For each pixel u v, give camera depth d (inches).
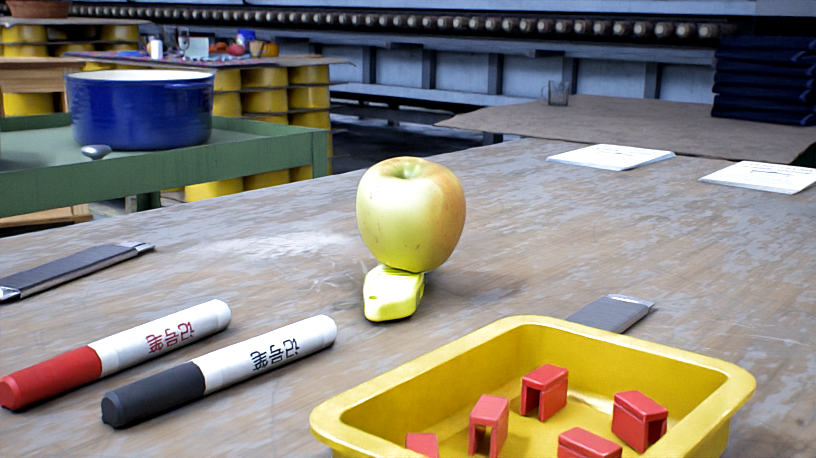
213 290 22.63
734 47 118.64
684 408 15.24
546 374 15.66
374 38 199.37
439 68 206.52
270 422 15.57
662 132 107.29
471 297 22.50
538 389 15.37
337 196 34.03
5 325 19.92
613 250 27.18
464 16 184.57
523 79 193.36
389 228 20.87
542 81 190.59
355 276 24.04
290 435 15.11
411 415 14.35
